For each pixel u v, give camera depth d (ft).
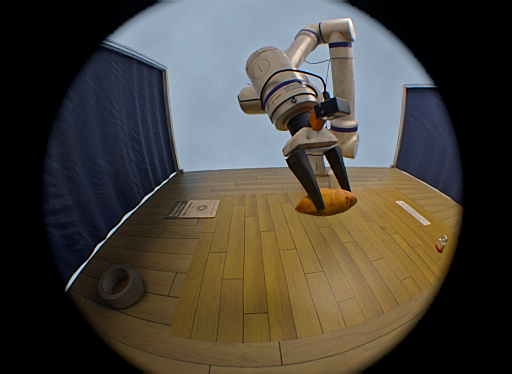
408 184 2.652
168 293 0.990
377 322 0.669
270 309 0.904
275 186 2.729
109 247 1.353
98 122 1.365
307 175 0.735
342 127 2.328
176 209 2.090
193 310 0.886
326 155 0.956
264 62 0.806
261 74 0.831
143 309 0.831
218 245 1.485
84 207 1.198
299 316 0.839
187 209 2.084
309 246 1.423
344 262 1.200
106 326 0.613
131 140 2.084
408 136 3.056
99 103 1.304
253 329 0.781
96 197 1.410
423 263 0.951
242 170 3.599
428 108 2.170
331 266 1.183
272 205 2.147
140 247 1.414
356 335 0.639
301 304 0.917
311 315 0.833
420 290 0.736
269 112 0.884
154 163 2.748
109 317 0.687
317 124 0.771
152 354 0.553
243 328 0.788
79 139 1.103
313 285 1.044
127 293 0.813
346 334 0.665
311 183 0.738
